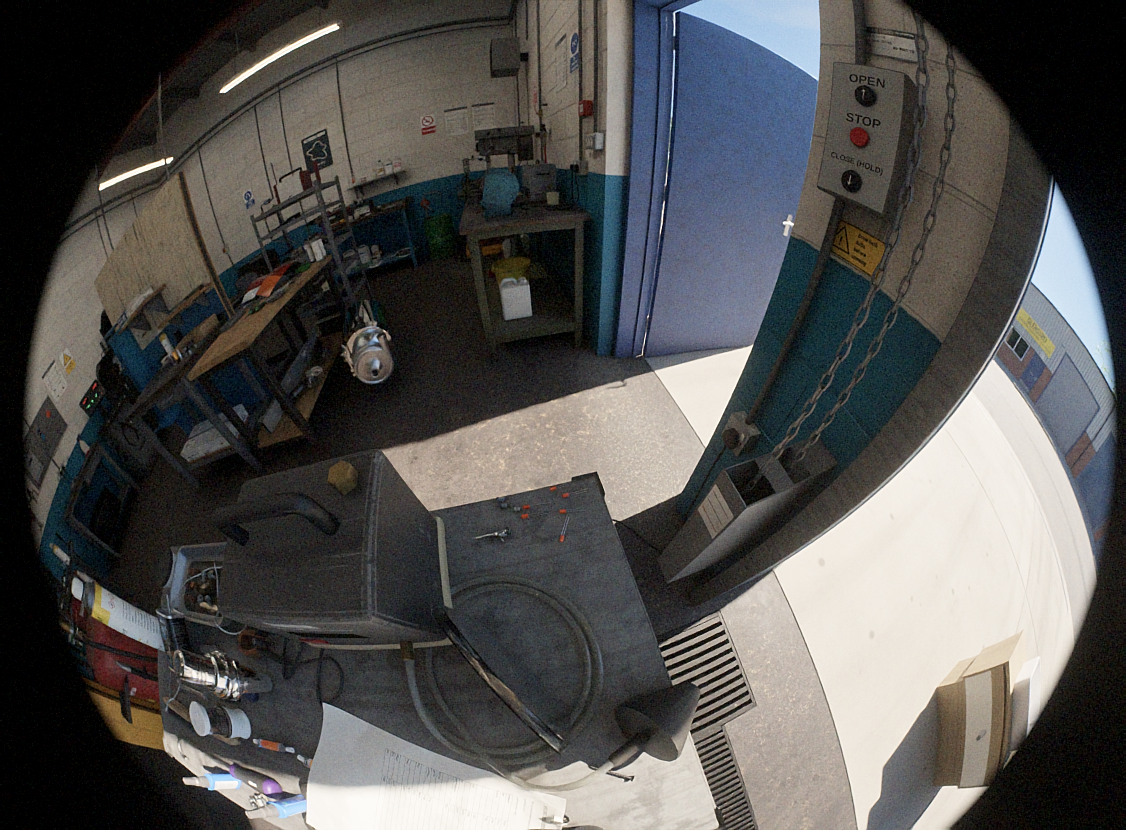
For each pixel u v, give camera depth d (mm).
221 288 967
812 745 533
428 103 2134
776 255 1533
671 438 1549
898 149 119
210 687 94
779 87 649
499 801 157
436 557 311
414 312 2539
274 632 173
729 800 467
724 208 1259
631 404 1707
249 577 148
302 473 218
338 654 246
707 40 498
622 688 248
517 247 2852
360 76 1421
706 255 1478
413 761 176
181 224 478
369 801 120
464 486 1377
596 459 1472
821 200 337
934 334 227
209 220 1658
